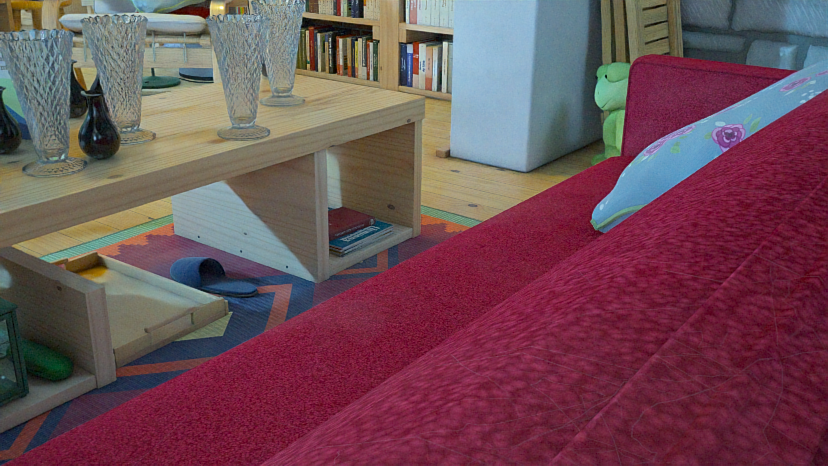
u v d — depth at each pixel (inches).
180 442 30.37
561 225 51.17
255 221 85.21
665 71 65.44
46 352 63.65
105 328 63.36
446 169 119.12
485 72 116.98
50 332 66.00
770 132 14.91
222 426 31.26
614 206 48.90
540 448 5.34
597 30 125.45
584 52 123.60
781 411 5.48
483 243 48.57
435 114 149.88
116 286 80.05
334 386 33.65
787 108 43.23
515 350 6.72
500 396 5.96
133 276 81.98
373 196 95.62
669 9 129.34
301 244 82.15
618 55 121.29
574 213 53.06
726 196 10.14
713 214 9.53
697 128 48.44
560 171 119.10
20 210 55.55
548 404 5.83
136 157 66.58
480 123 119.80
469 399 5.93
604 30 121.48
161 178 64.13
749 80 61.98
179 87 167.74
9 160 65.28
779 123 16.18
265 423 31.37
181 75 177.06
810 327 6.52
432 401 6.20
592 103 129.76
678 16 130.44
